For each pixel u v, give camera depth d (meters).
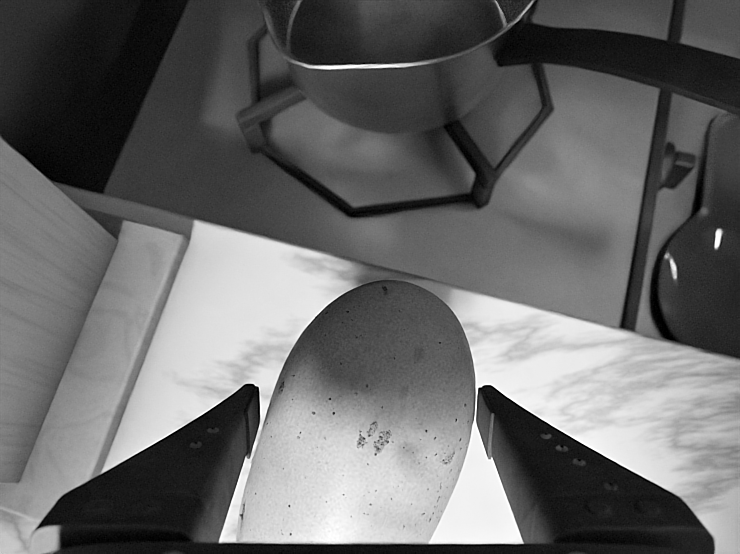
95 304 0.311
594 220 0.406
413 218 0.412
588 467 0.145
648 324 0.470
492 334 0.310
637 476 0.142
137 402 0.307
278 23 0.380
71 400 0.297
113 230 0.322
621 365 0.303
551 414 0.298
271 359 0.311
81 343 0.305
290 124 0.436
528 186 0.415
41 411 0.290
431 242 0.406
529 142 0.425
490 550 0.112
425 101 0.343
